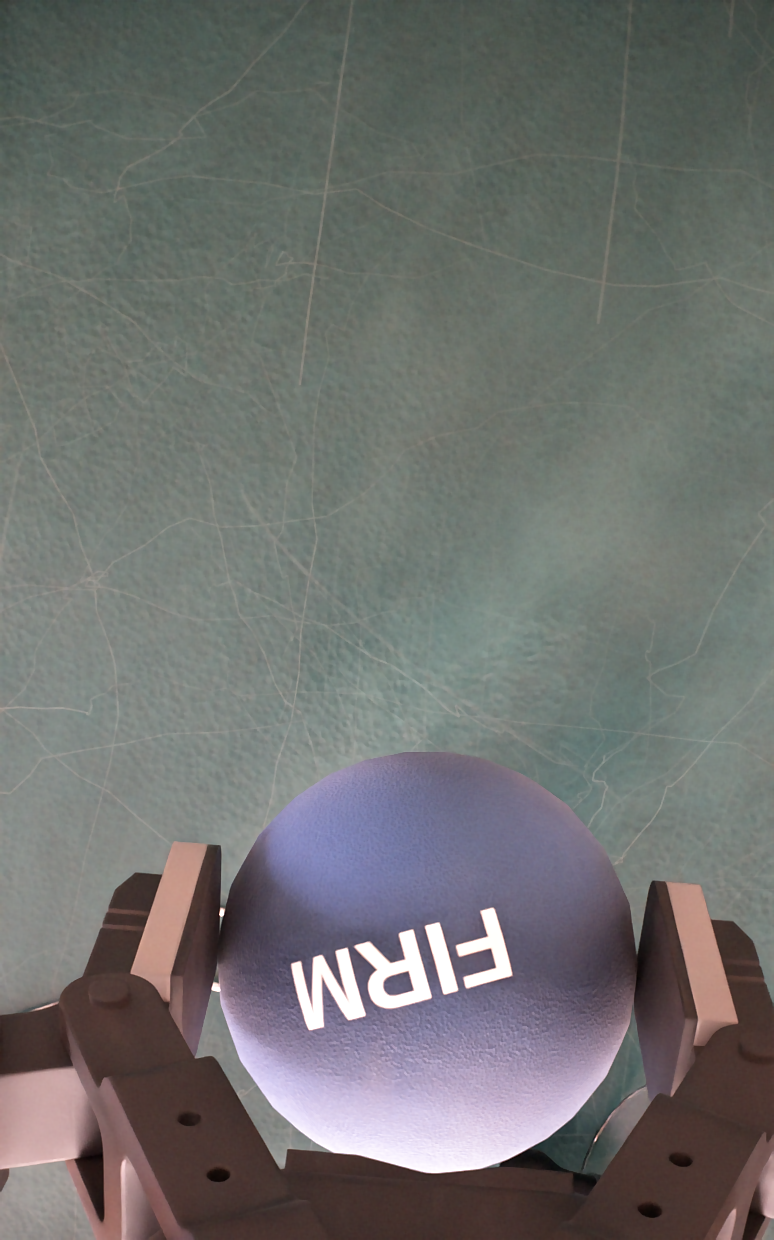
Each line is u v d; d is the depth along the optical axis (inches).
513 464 14.05
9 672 14.89
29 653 14.83
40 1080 7.24
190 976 8.01
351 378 14.00
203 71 13.47
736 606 14.23
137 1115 6.37
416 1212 6.31
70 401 14.24
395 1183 6.47
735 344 13.66
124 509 14.44
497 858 8.32
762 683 14.34
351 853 8.38
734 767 14.53
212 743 14.88
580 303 13.69
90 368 14.16
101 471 14.37
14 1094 7.23
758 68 13.10
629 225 13.50
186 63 13.47
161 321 14.01
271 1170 6.13
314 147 13.56
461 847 8.31
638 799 14.68
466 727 14.68
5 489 14.48
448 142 13.46
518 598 14.32
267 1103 15.73
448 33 13.24
